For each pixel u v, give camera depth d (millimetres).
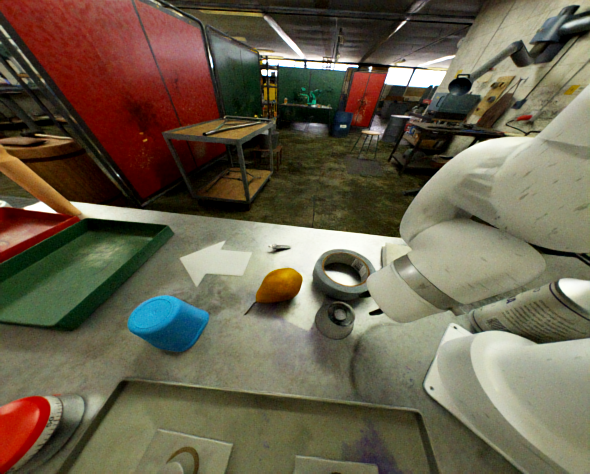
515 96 2715
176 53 1551
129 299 310
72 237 404
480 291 164
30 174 387
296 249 429
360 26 5579
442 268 177
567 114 105
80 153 1400
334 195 2254
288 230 485
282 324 292
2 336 257
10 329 264
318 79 4732
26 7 781
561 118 108
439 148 4080
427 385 237
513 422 173
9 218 452
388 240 476
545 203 112
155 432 191
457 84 2245
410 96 13620
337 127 4834
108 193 1633
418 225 209
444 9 4144
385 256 412
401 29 5597
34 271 339
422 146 4136
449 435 207
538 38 2257
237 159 3102
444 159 3024
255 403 216
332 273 379
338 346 272
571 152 100
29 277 328
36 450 162
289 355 259
